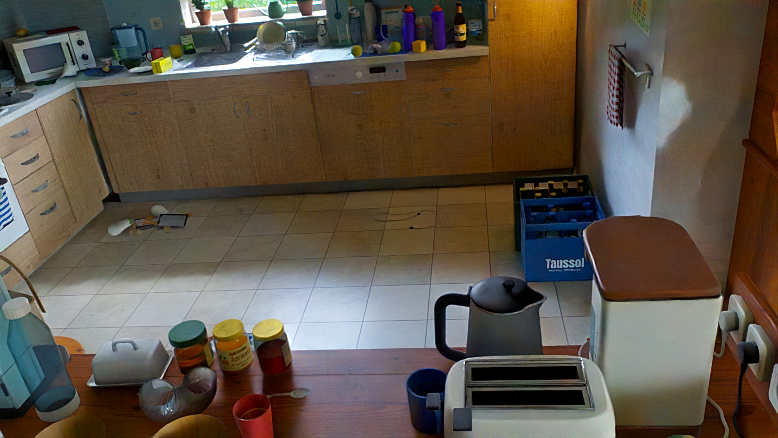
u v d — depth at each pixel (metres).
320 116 4.081
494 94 3.901
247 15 4.568
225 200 4.437
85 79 4.133
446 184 4.256
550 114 3.920
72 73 4.218
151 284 3.515
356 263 3.486
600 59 3.279
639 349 1.041
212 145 4.251
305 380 1.375
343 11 4.332
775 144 2.063
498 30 3.729
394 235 3.726
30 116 3.725
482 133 4.020
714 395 1.215
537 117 3.937
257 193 4.435
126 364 1.399
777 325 1.115
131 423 1.313
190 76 4.009
